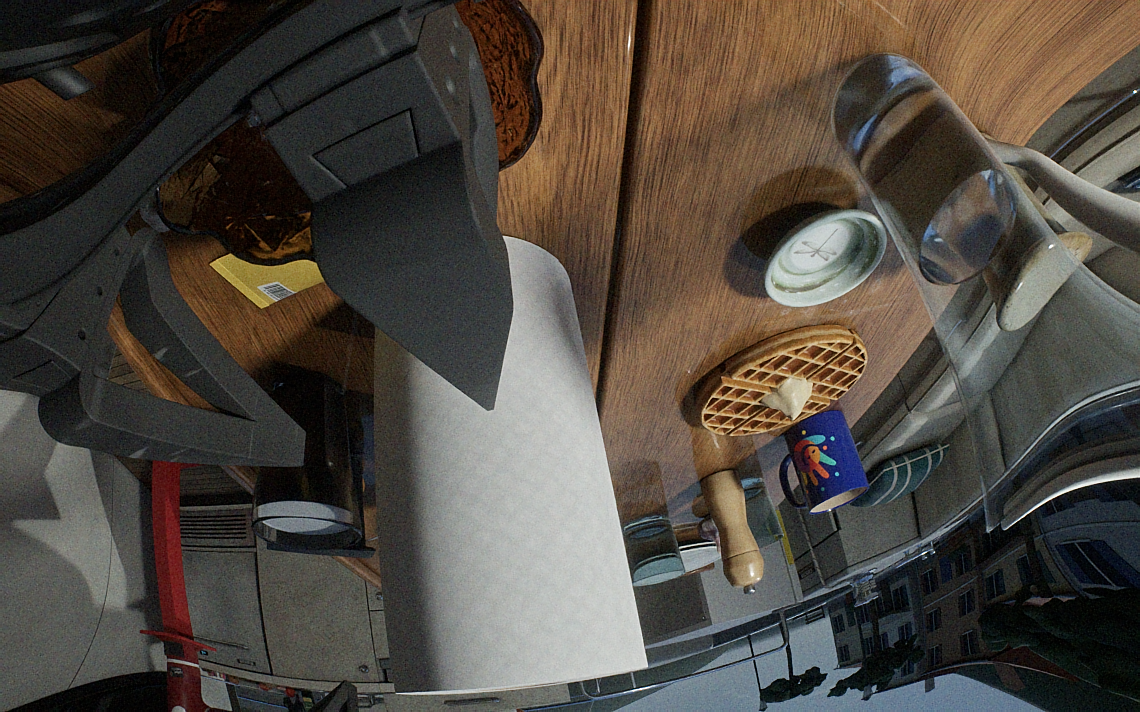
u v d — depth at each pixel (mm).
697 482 774
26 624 1244
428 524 245
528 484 253
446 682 209
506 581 228
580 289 384
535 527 243
